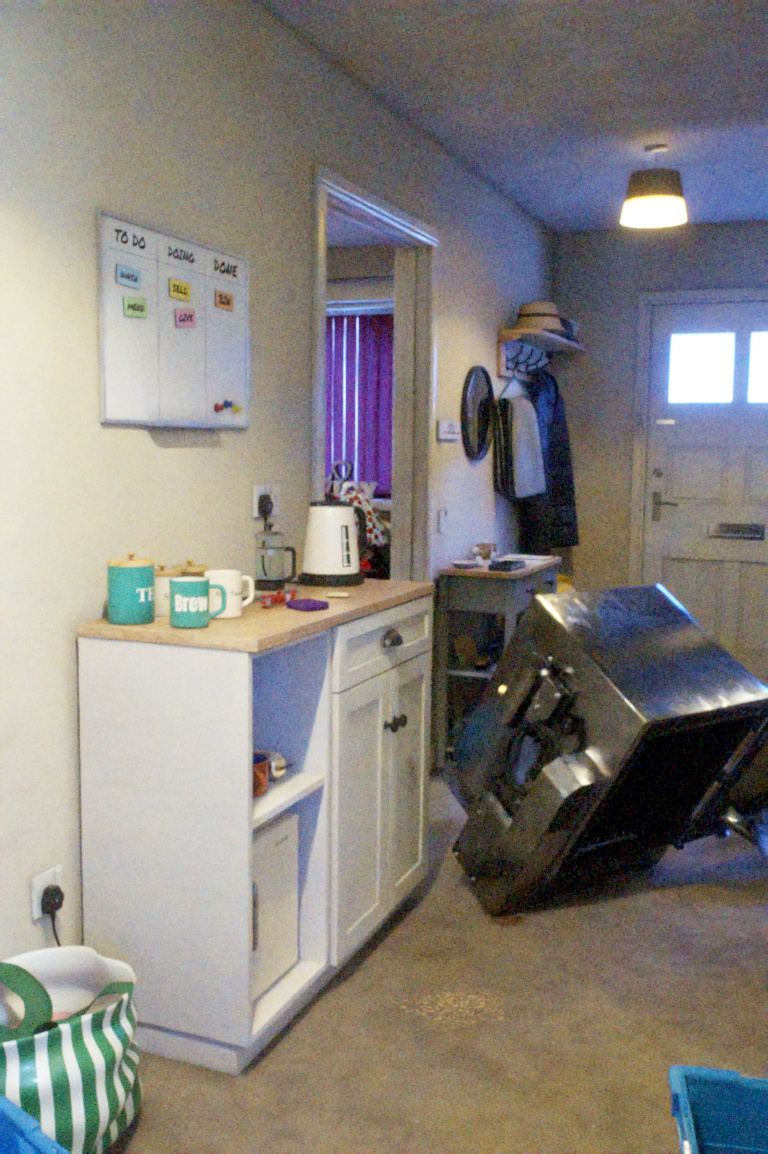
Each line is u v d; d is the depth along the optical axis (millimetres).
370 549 6335
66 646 2252
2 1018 2071
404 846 2927
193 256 2595
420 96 3553
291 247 3063
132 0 2339
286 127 2999
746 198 4917
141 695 2207
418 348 4107
